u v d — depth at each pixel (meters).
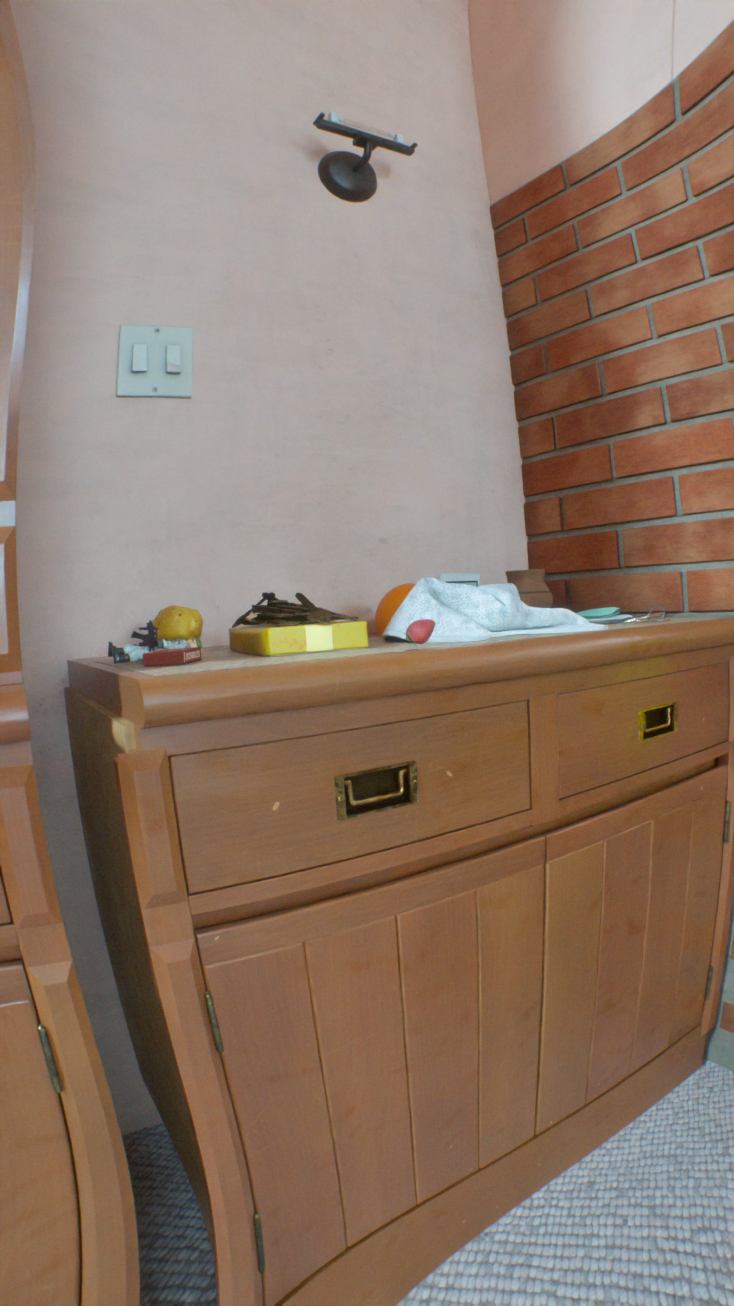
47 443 0.847
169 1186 0.790
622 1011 0.825
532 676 0.706
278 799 0.561
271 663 0.558
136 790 0.489
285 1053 0.562
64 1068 0.446
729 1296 0.636
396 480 1.152
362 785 0.617
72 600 0.878
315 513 1.074
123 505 0.913
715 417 0.934
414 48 1.159
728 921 0.951
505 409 1.280
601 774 0.770
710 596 0.979
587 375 1.129
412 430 1.167
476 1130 0.692
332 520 1.090
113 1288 0.464
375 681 0.580
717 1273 0.652
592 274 1.078
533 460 1.276
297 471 1.056
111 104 0.850
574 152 1.056
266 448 1.027
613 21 0.954
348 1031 0.597
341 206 1.079
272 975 0.557
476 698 0.668
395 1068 0.627
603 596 1.161
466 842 0.665
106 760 0.602
